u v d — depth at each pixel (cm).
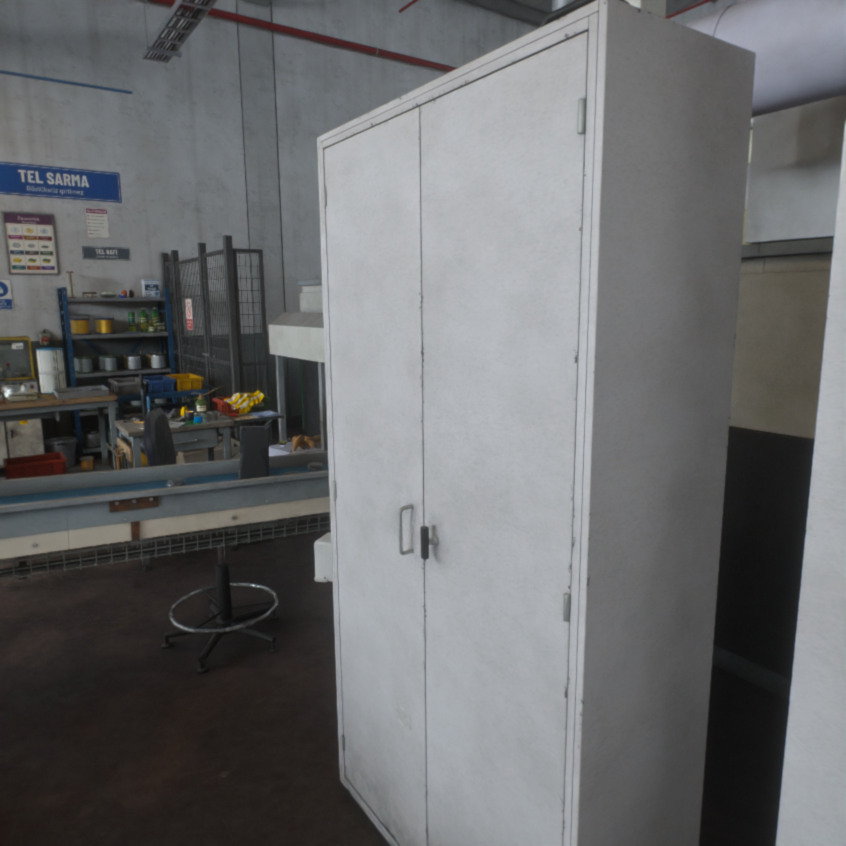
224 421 396.2
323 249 175.8
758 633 251.5
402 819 172.6
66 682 269.8
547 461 113.4
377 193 150.1
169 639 303.7
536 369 113.2
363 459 169.5
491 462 126.1
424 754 159.4
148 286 677.8
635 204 102.8
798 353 228.3
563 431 109.5
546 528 115.4
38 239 639.4
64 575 376.9
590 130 98.2
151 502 218.7
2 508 194.5
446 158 127.8
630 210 102.3
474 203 122.2
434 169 131.3
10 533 198.6
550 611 116.8
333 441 183.4
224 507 232.6
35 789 210.3
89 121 650.8
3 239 623.8
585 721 113.7
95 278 672.8
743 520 251.7
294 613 328.1
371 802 187.4
